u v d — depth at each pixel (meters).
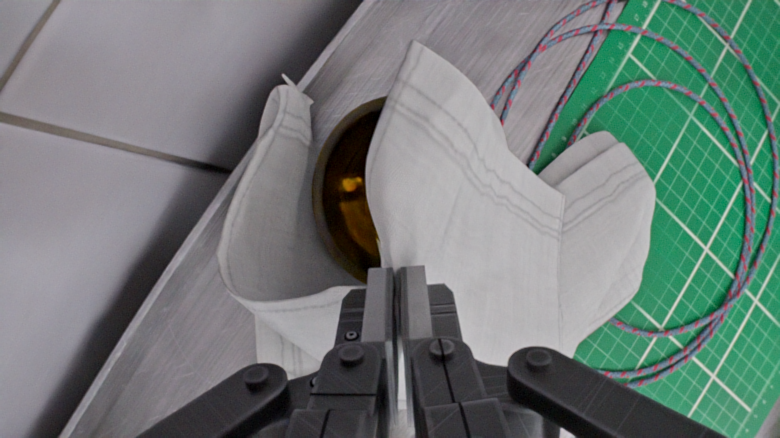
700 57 0.266
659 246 0.266
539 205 0.228
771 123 0.266
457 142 0.153
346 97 0.260
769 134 0.269
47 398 0.222
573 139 0.260
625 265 0.257
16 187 0.112
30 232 0.130
